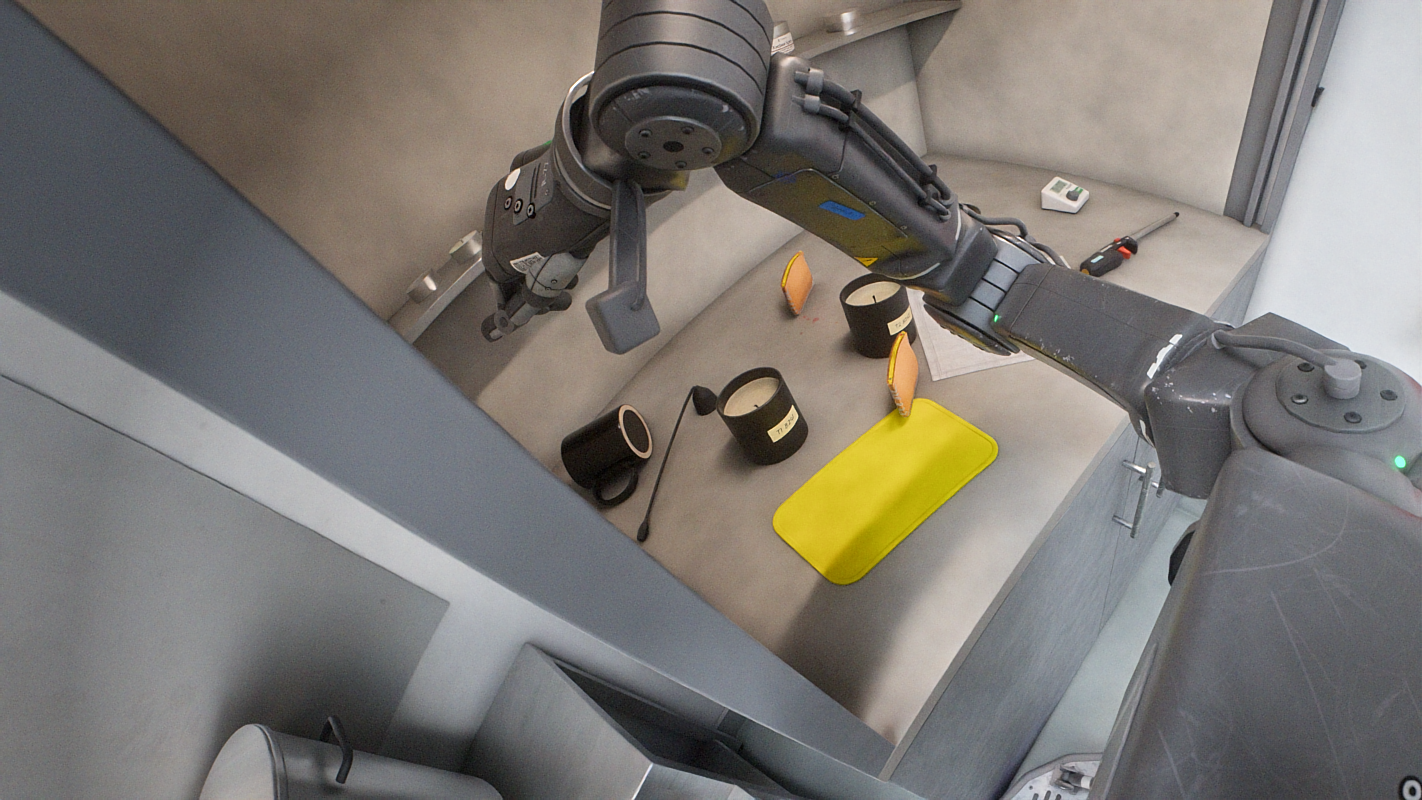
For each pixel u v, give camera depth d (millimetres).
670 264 528
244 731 238
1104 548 844
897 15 403
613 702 882
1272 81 424
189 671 203
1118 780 133
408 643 470
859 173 174
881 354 571
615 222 130
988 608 499
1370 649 127
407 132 168
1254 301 828
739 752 1384
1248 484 138
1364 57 347
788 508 523
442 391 65
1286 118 481
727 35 84
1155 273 619
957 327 344
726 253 592
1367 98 396
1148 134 580
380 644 428
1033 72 530
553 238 145
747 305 623
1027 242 316
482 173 247
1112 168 666
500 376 416
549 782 620
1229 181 605
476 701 621
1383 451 172
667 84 85
